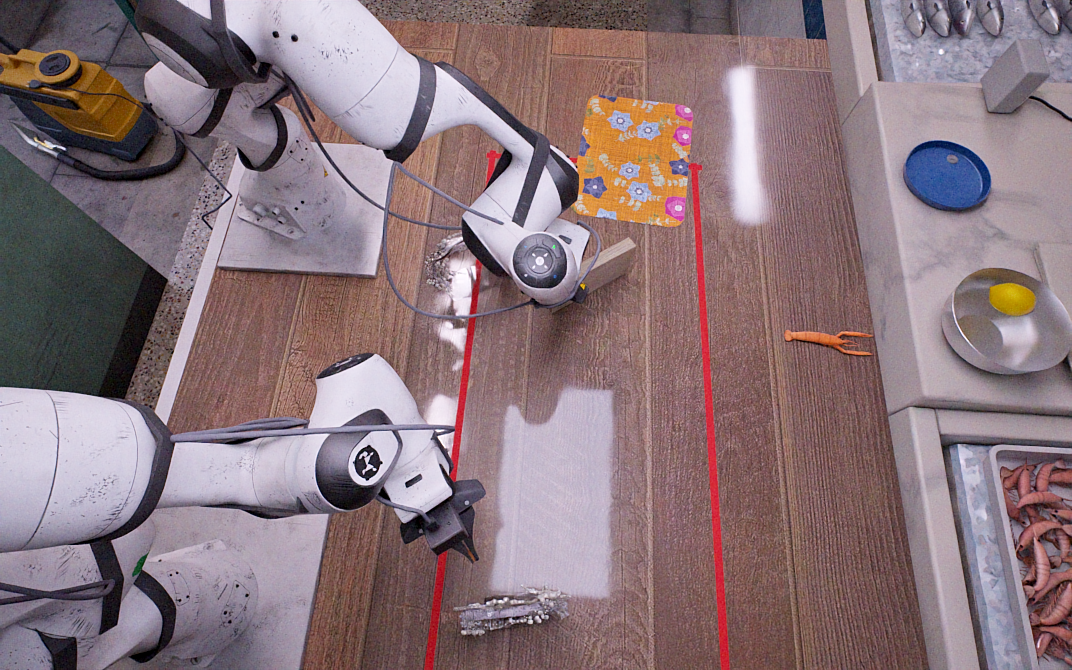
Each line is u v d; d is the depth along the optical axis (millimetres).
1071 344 975
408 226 1186
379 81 584
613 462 1005
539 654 896
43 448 365
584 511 975
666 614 915
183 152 2387
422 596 927
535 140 723
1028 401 1026
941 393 1033
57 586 548
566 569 941
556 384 1058
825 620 911
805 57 1351
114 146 2308
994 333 1072
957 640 930
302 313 1115
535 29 1390
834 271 1141
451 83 638
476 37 1382
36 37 2658
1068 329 991
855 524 964
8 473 349
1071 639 915
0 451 348
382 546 956
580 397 1049
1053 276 1101
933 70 1397
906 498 1060
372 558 949
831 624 909
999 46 1405
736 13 2571
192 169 2375
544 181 748
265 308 1119
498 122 688
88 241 1804
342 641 904
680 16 2679
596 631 907
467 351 1083
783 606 919
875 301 1218
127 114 2272
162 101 818
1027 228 1159
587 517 971
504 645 901
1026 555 999
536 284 724
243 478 603
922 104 1279
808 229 1177
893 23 1467
